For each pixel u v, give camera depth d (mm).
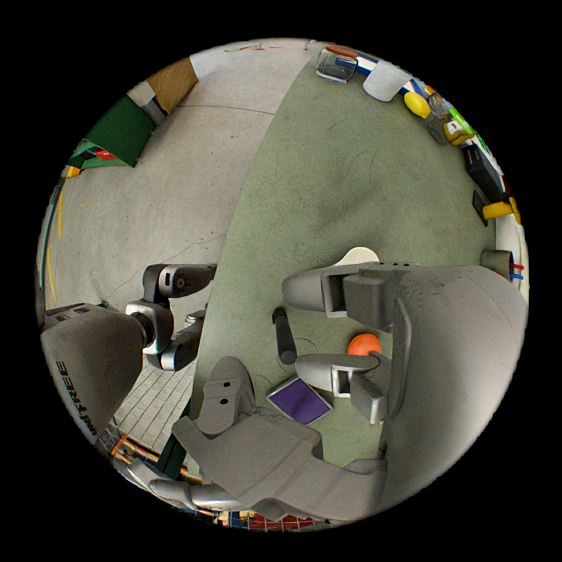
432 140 248
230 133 1028
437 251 277
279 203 254
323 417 302
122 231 1060
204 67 866
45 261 950
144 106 664
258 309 270
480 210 265
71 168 798
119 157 792
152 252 1098
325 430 308
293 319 275
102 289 1096
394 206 263
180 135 999
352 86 227
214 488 123
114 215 1037
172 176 1042
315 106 234
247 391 66
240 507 112
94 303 1102
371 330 285
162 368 472
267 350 278
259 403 290
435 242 275
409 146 250
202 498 106
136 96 473
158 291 444
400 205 263
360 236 266
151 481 104
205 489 121
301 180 251
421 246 274
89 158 813
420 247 274
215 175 1065
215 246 1123
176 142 1006
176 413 1257
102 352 197
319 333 280
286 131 239
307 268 267
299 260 265
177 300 1148
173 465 357
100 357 189
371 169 253
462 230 276
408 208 264
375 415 78
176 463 371
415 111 218
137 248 1086
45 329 86
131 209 1046
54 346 97
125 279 1104
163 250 1102
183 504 92
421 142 249
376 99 233
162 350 432
